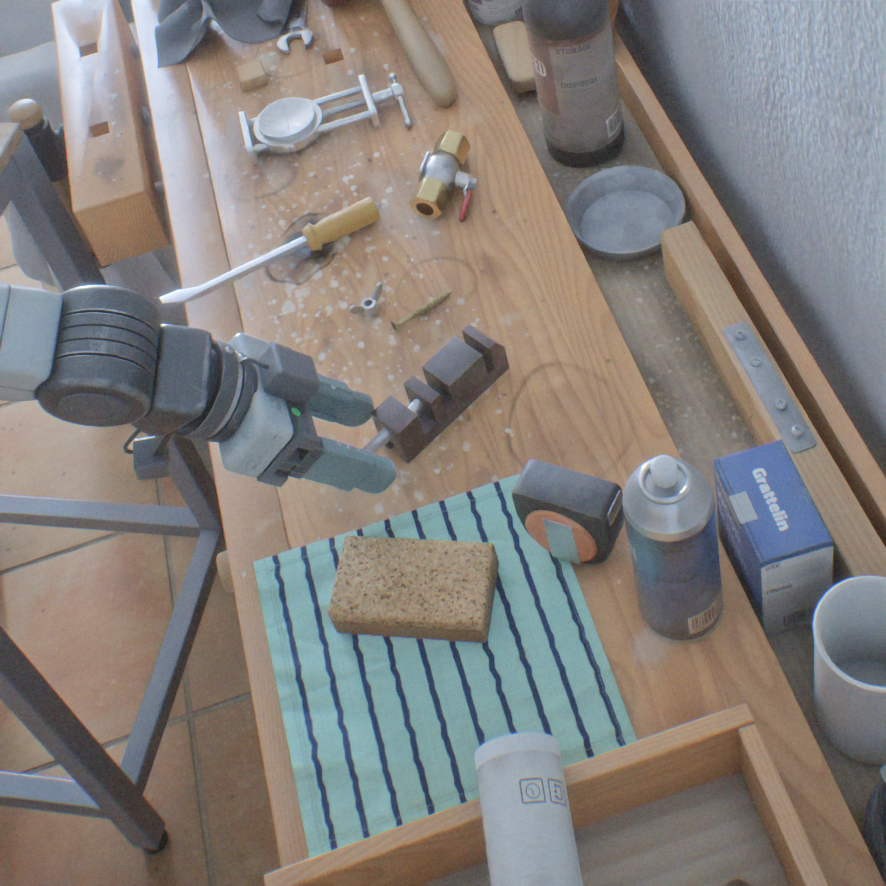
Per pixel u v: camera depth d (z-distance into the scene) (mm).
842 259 1032
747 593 981
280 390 959
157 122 1415
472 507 1036
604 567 985
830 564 924
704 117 1287
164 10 1503
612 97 1282
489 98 1352
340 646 977
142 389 887
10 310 876
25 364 864
